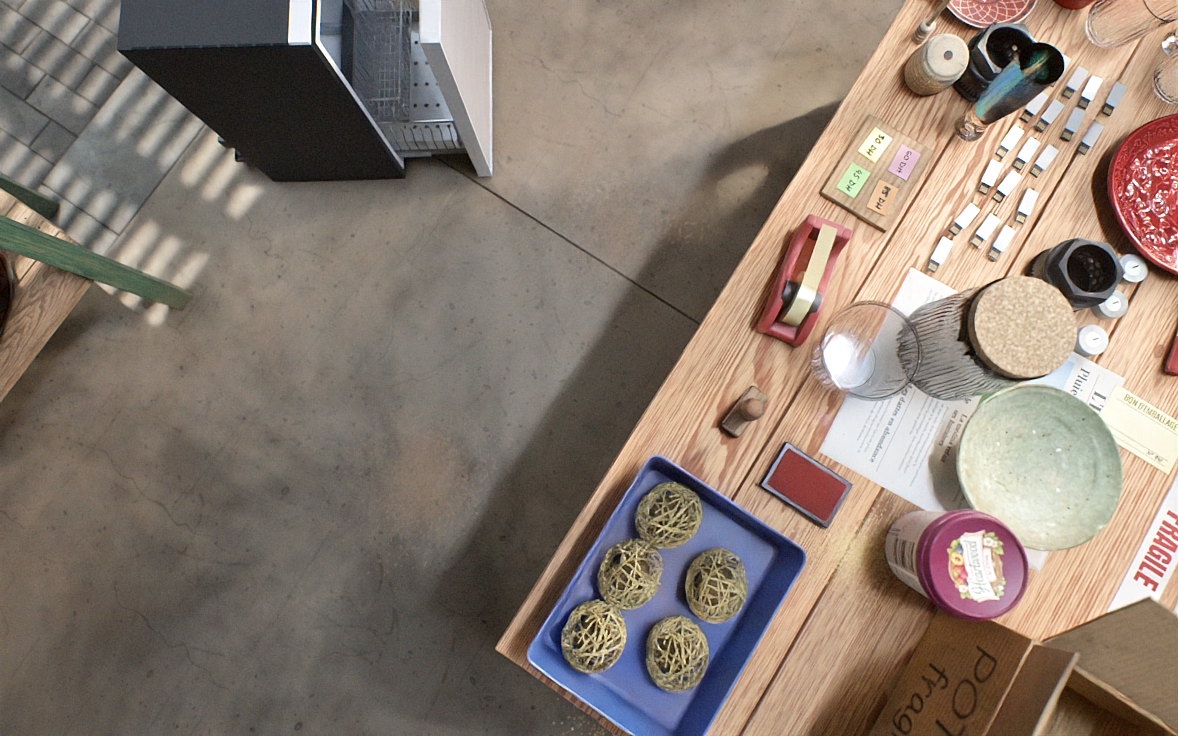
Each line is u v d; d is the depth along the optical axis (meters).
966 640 0.672
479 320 1.657
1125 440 0.773
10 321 1.359
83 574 1.576
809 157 0.826
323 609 1.561
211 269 1.681
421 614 1.558
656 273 1.671
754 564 0.754
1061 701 0.729
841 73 1.745
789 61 1.751
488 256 1.681
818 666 0.741
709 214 1.693
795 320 0.744
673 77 1.747
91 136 1.735
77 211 1.706
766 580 0.745
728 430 0.764
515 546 1.578
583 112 1.735
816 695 0.737
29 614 1.564
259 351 1.650
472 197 1.704
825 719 0.733
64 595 1.570
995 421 0.746
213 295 1.671
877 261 0.809
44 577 1.576
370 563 1.575
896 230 0.814
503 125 1.731
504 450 1.611
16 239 1.176
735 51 1.756
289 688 1.536
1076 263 0.796
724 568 0.726
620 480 0.771
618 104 1.737
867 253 0.808
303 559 1.578
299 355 1.648
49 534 1.590
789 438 0.777
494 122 1.732
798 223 0.814
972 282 0.803
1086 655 0.574
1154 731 0.644
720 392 0.785
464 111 1.383
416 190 1.707
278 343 1.653
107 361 1.649
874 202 0.807
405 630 1.553
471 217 1.696
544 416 1.622
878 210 0.806
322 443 1.617
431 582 1.568
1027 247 0.808
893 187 0.810
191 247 1.690
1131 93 0.836
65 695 1.538
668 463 0.710
